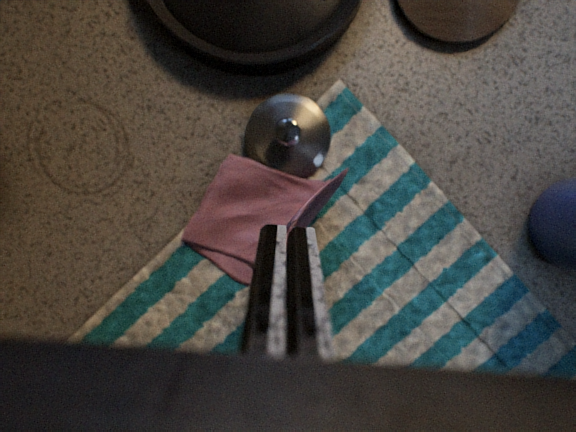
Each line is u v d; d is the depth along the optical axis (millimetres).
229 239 237
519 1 233
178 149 242
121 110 241
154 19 237
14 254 248
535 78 236
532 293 246
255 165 228
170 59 238
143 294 245
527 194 241
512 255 244
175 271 244
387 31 235
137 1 236
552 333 243
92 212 246
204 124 241
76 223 246
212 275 244
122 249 247
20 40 239
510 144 239
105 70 239
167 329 246
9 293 250
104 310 246
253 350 57
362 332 245
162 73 239
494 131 239
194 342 247
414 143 240
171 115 241
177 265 243
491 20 223
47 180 245
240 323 246
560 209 213
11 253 248
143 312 246
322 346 59
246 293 244
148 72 239
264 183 231
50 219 246
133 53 238
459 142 240
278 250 89
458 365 246
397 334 245
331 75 238
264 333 60
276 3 219
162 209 245
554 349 244
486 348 245
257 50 223
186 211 245
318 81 238
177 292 245
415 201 238
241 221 235
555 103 237
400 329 244
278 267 81
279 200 235
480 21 222
